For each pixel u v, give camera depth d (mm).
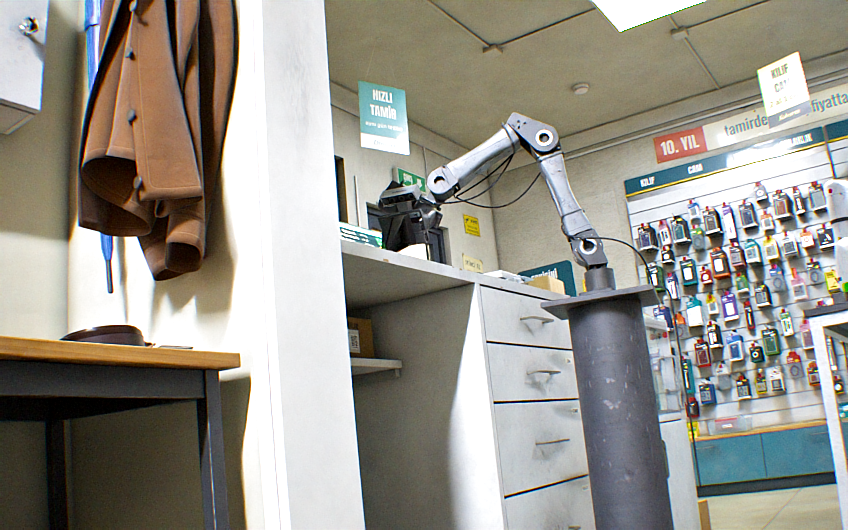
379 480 1746
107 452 1258
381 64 4570
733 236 5091
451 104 5233
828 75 5016
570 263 5938
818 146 5001
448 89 5001
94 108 1095
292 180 1158
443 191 1684
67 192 1437
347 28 4125
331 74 4623
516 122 1677
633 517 1422
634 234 5657
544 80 5009
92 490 1271
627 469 1444
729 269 5172
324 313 1155
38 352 803
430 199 1688
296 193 1160
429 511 1660
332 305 1175
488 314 1698
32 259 1343
